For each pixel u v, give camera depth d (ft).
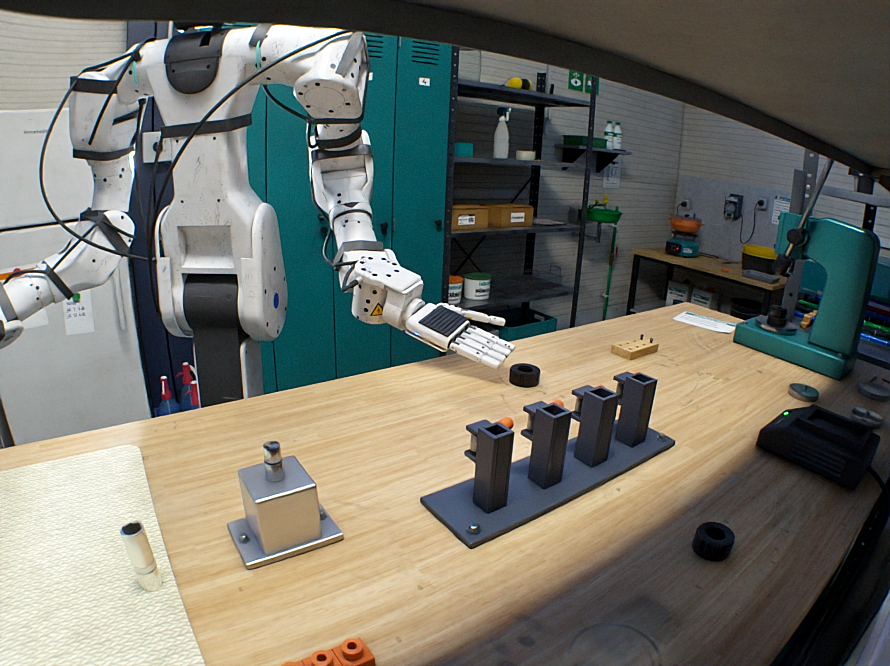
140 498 1.654
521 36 0.904
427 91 6.914
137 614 1.171
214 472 1.885
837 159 2.145
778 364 3.232
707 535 1.551
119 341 5.302
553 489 1.877
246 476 1.509
